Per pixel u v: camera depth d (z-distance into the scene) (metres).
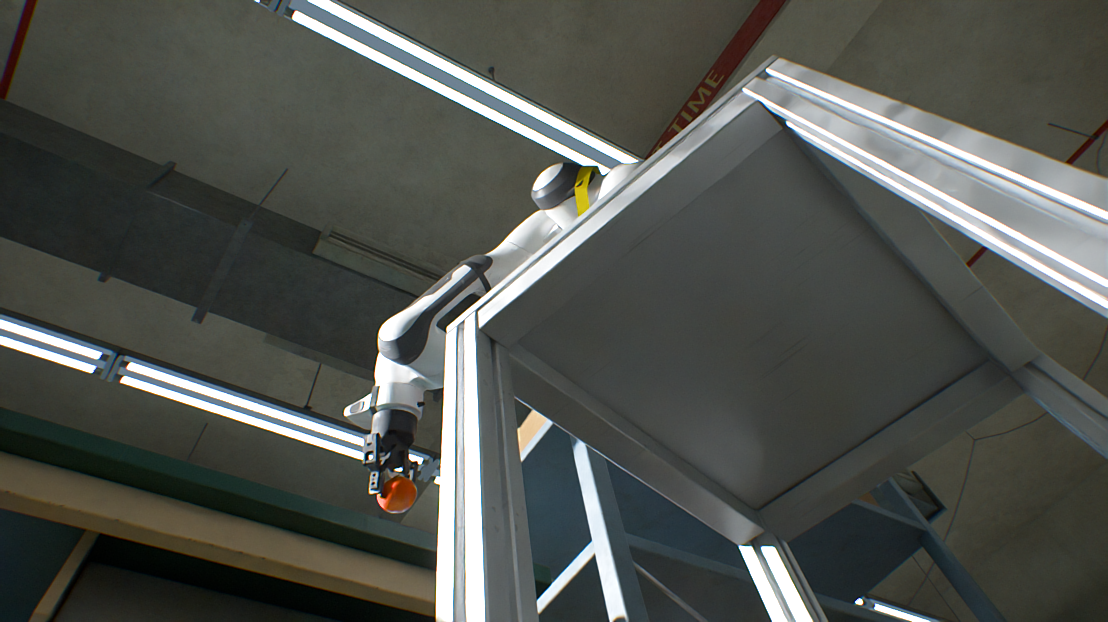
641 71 3.182
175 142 3.121
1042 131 3.532
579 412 0.733
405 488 1.209
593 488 1.149
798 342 0.765
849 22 2.832
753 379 0.783
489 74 3.120
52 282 3.381
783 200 0.679
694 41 3.141
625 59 3.148
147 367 2.823
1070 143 3.581
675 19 3.086
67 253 2.612
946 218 0.392
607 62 3.147
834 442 0.844
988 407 0.791
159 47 2.926
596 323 0.726
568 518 1.541
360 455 3.110
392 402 1.313
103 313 3.488
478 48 3.061
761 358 0.770
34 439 0.718
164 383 2.868
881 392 0.813
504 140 3.273
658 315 0.729
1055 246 0.293
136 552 0.808
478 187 3.371
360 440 3.073
